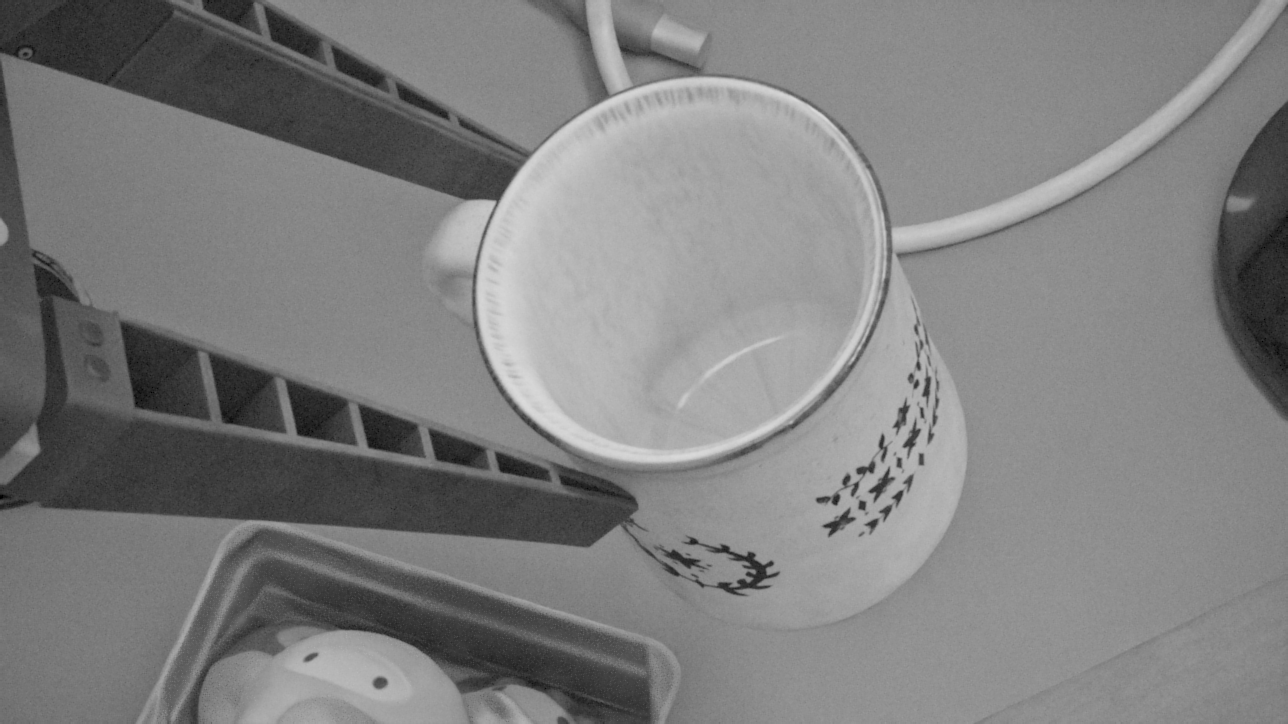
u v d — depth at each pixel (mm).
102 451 409
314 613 654
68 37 473
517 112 760
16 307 390
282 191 750
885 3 775
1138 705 665
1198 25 769
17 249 397
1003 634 680
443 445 466
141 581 694
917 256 734
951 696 672
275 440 427
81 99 768
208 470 427
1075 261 732
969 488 700
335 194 749
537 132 757
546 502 481
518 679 628
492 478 466
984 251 734
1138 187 743
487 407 715
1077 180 736
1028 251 734
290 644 627
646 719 634
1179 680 667
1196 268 729
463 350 724
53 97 768
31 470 408
